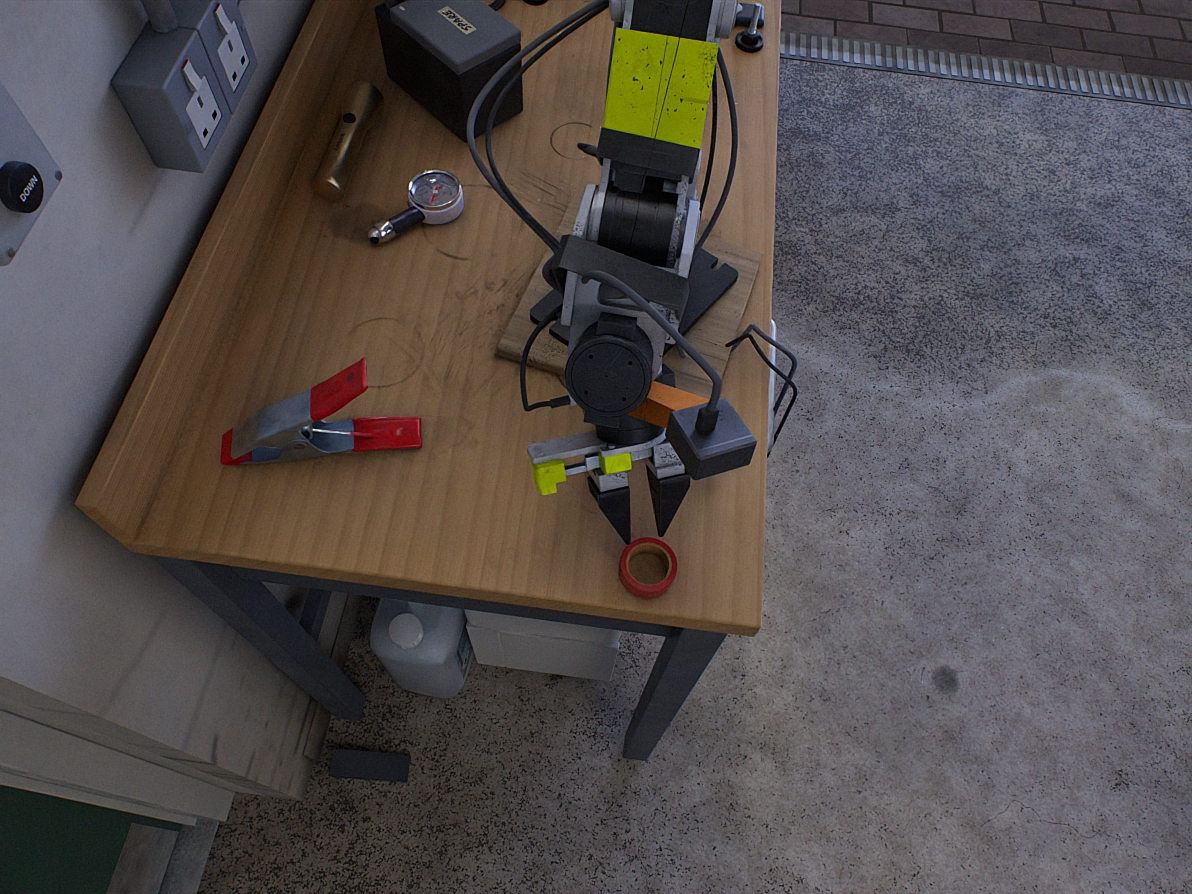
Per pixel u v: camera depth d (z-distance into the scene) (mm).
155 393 697
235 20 728
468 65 863
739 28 1072
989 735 1442
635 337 549
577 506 735
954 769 1412
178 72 653
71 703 693
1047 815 1384
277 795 1298
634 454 651
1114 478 1704
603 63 1025
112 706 755
